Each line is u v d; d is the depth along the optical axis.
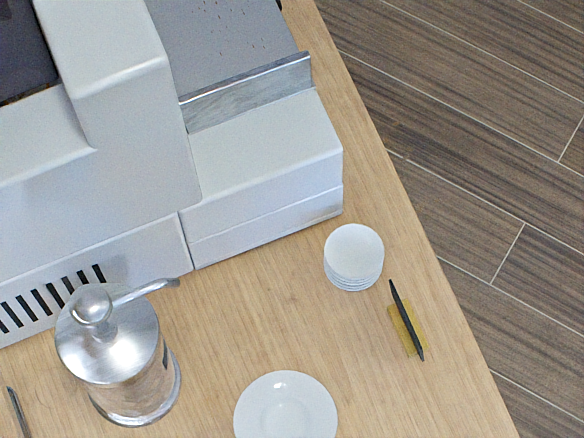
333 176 1.369
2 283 1.286
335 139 1.315
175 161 1.183
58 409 1.456
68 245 1.263
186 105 1.252
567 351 2.398
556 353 2.398
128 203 1.228
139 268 1.397
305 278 1.487
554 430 2.365
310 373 1.462
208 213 1.330
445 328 1.472
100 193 1.182
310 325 1.475
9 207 1.132
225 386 1.460
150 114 1.077
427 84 2.524
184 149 1.167
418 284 1.484
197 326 1.476
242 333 1.473
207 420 1.451
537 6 2.564
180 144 1.154
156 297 1.484
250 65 1.330
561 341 2.403
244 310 1.479
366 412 1.451
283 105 1.324
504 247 2.445
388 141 2.497
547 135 2.497
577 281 2.429
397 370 1.462
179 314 1.479
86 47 1.007
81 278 1.356
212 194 1.302
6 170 1.092
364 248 1.448
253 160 1.310
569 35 2.548
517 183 2.475
